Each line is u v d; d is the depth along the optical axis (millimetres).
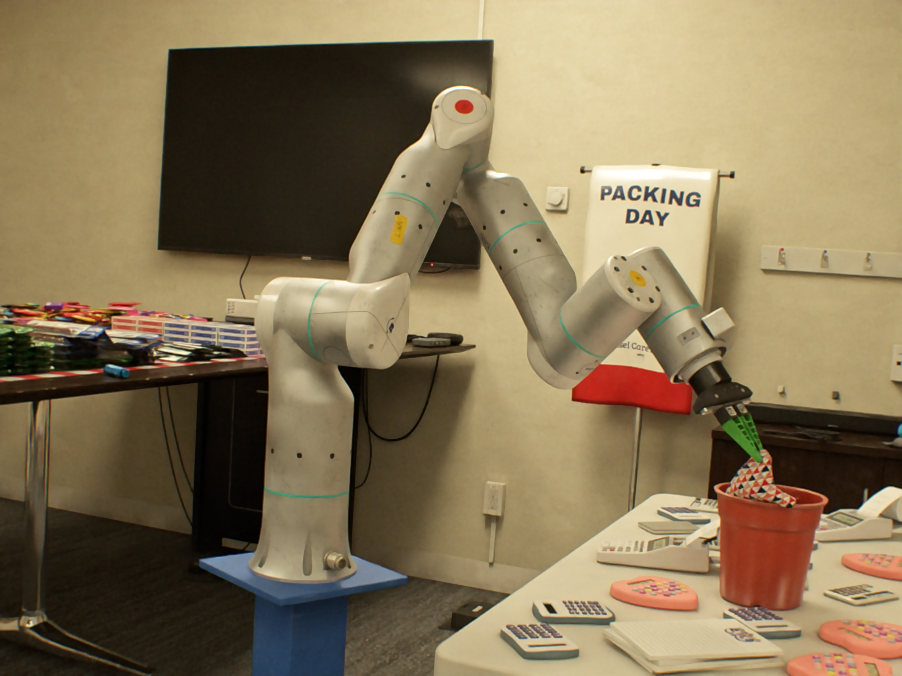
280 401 1598
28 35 5051
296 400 1587
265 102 4468
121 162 4861
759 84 3783
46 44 5010
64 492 5058
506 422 4198
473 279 4228
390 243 1622
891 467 3271
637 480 4008
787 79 3746
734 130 3824
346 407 1618
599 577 1732
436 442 4315
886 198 3636
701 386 1611
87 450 4998
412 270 1640
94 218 4932
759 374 3824
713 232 3767
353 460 4420
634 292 1572
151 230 4810
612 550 1821
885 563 1842
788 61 3742
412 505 4366
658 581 1667
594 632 1460
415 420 4346
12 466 5184
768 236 3794
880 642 1424
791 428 3609
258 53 4473
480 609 3796
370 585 1609
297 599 1526
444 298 4278
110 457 4947
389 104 4251
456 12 4212
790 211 3761
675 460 3951
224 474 4448
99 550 4418
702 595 1663
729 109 3827
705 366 1613
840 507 3333
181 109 4631
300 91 4403
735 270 3842
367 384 4423
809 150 3728
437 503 4323
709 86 3851
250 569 1630
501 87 4153
